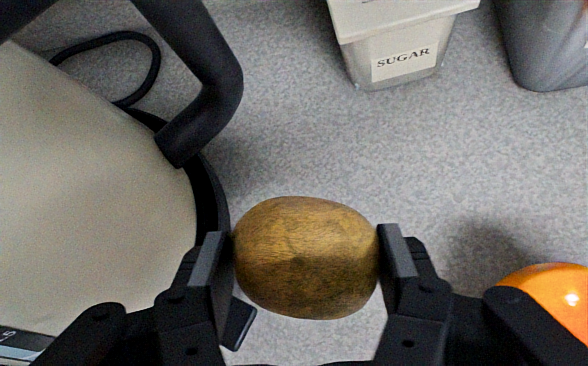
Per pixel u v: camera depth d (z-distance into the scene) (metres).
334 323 0.312
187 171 0.323
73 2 0.362
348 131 0.346
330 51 0.366
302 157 0.346
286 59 0.370
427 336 0.112
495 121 0.332
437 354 0.108
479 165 0.325
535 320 0.122
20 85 0.187
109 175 0.228
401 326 0.115
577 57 0.288
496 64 0.343
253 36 0.381
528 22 0.292
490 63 0.344
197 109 0.287
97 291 0.237
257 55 0.375
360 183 0.335
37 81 0.199
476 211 0.317
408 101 0.346
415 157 0.334
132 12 0.379
